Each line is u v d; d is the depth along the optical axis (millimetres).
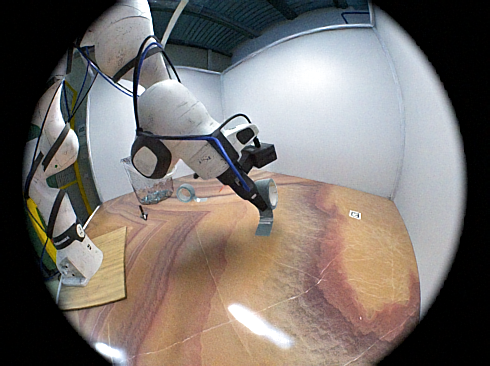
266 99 774
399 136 250
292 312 123
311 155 684
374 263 146
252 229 352
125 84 448
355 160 489
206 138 145
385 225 232
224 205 501
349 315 77
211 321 116
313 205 441
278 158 872
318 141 623
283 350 61
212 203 522
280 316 121
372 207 344
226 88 1019
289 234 315
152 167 165
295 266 216
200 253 268
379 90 243
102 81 280
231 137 179
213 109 1068
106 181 557
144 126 132
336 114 488
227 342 81
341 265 184
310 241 276
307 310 119
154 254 245
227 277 207
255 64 701
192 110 137
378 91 250
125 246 245
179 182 856
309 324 94
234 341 84
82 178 662
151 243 282
